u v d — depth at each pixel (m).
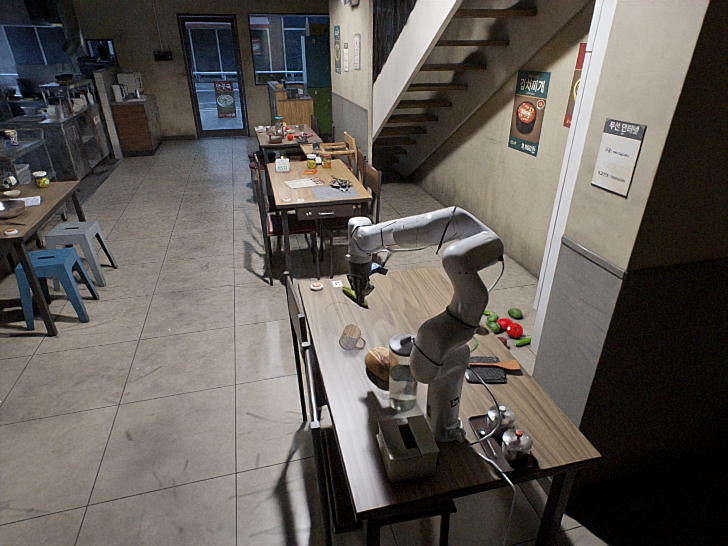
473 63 4.173
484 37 4.027
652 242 1.363
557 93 3.194
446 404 1.239
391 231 1.332
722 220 1.395
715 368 1.731
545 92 3.312
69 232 3.414
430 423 1.297
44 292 3.283
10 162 3.819
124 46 7.827
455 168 4.875
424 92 5.450
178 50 8.047
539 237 3.581
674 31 1.155
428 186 5.665
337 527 1.355
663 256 1.401
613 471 1.879
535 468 1.208
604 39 1.945
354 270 1.425
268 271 3.511
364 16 4.283
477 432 1.312
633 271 1.390
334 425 1.344
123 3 7.567
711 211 1.366
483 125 4.211
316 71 8.332
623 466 1.881
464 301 1.050
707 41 1.110
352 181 3.638
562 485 1.322
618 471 1.888
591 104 2.055
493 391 1.469
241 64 8.384
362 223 1.359
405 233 1.158
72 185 3.537
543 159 3.423
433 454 1.149
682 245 1.400
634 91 1.287
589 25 2.847
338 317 1.860
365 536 1.211
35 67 8.042
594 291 1.525
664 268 1.415
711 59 1.135
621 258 1.400
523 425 1.341
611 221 1.422
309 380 1.326
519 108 3.638
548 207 3.431
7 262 3.784
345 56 5.176
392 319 1.846
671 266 1.420
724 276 1.508
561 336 1.722
